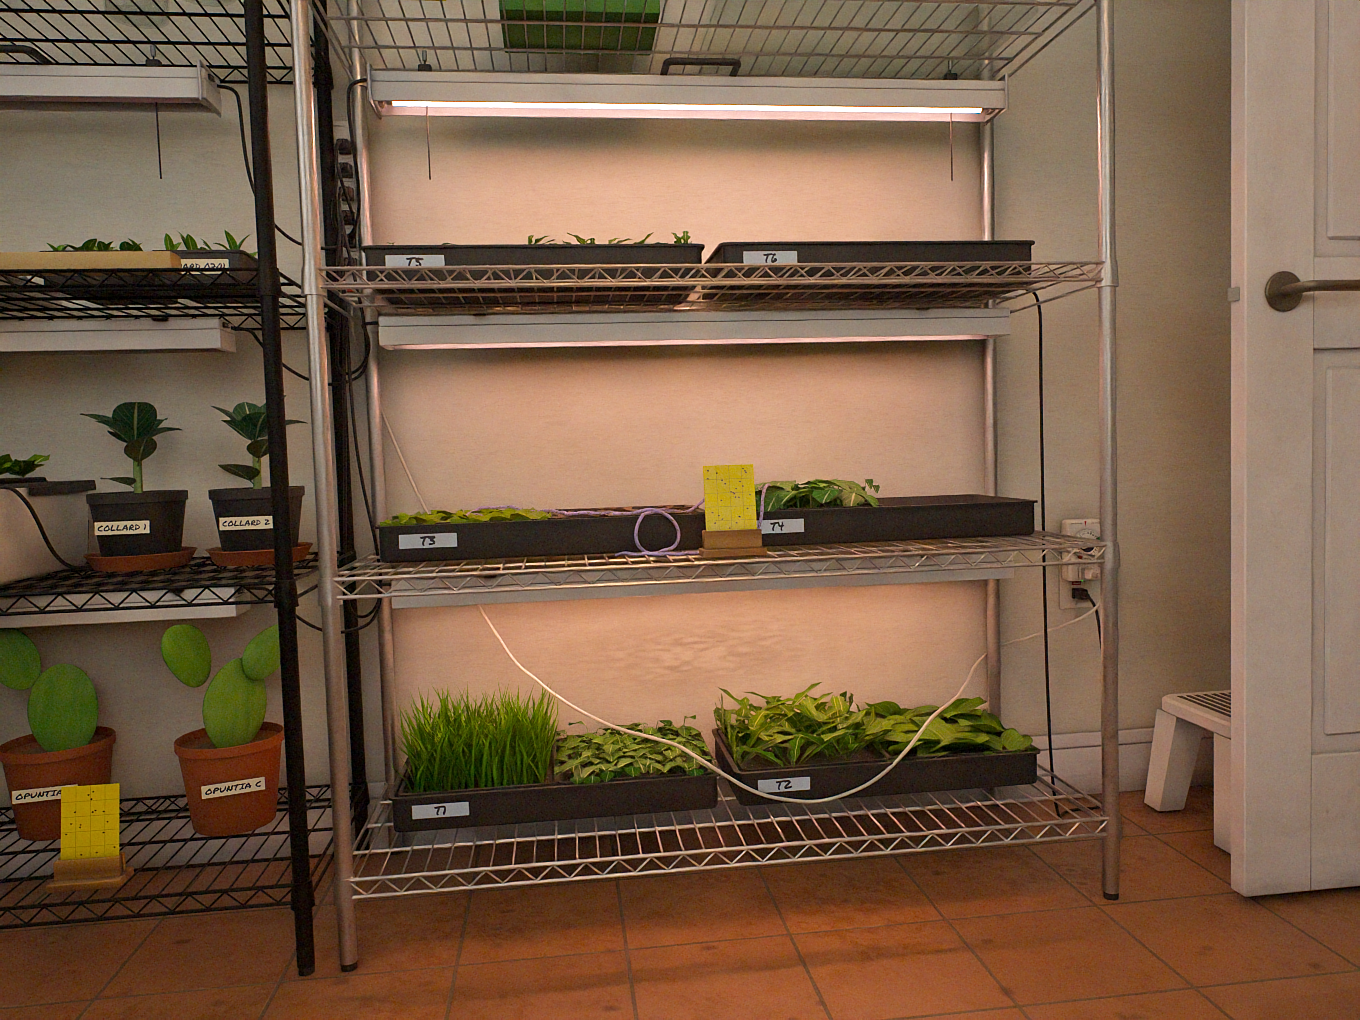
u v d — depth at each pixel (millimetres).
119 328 1622
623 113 1778
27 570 1552
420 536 1616
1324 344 1567
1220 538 2138
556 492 1953
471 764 1659
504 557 1638
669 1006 1359
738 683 2021
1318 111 1553
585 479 1959
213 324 1639
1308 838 1609
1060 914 1587
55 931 1636
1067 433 2081
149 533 1641
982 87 1782
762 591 2017
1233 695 1608
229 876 1832
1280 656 1586
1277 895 1629
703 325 1742
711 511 1575
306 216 1412
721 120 1955
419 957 1514
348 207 1849
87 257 1401
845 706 1950
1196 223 2092
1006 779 1768
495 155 1904
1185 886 1671
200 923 1648
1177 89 2071
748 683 2023
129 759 1879
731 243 1649
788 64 1885
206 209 1844
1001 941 1507
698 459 1985
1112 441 1584
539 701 1857
